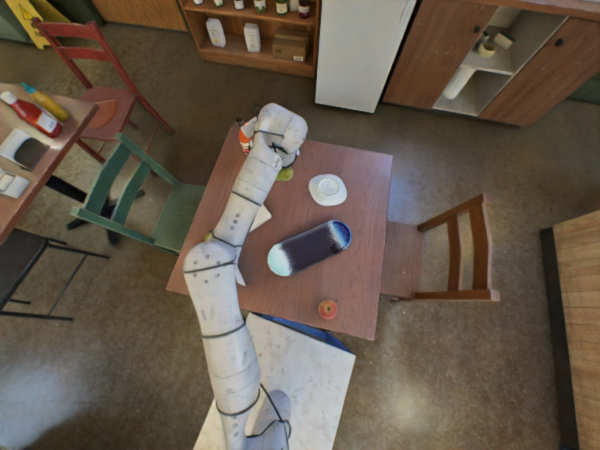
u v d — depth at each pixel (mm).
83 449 1259
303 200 929
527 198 1736
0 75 2283
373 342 1422
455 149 1894
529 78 1527
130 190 1038
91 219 873
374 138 1942
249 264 845
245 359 414
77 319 1490
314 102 2087
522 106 1709
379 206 916
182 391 1348
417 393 1328
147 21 2414
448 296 878
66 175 1865
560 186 1767
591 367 1186
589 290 1274
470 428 1267
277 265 827
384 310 1484
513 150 1884
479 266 792
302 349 773
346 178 961
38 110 972
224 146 1025
